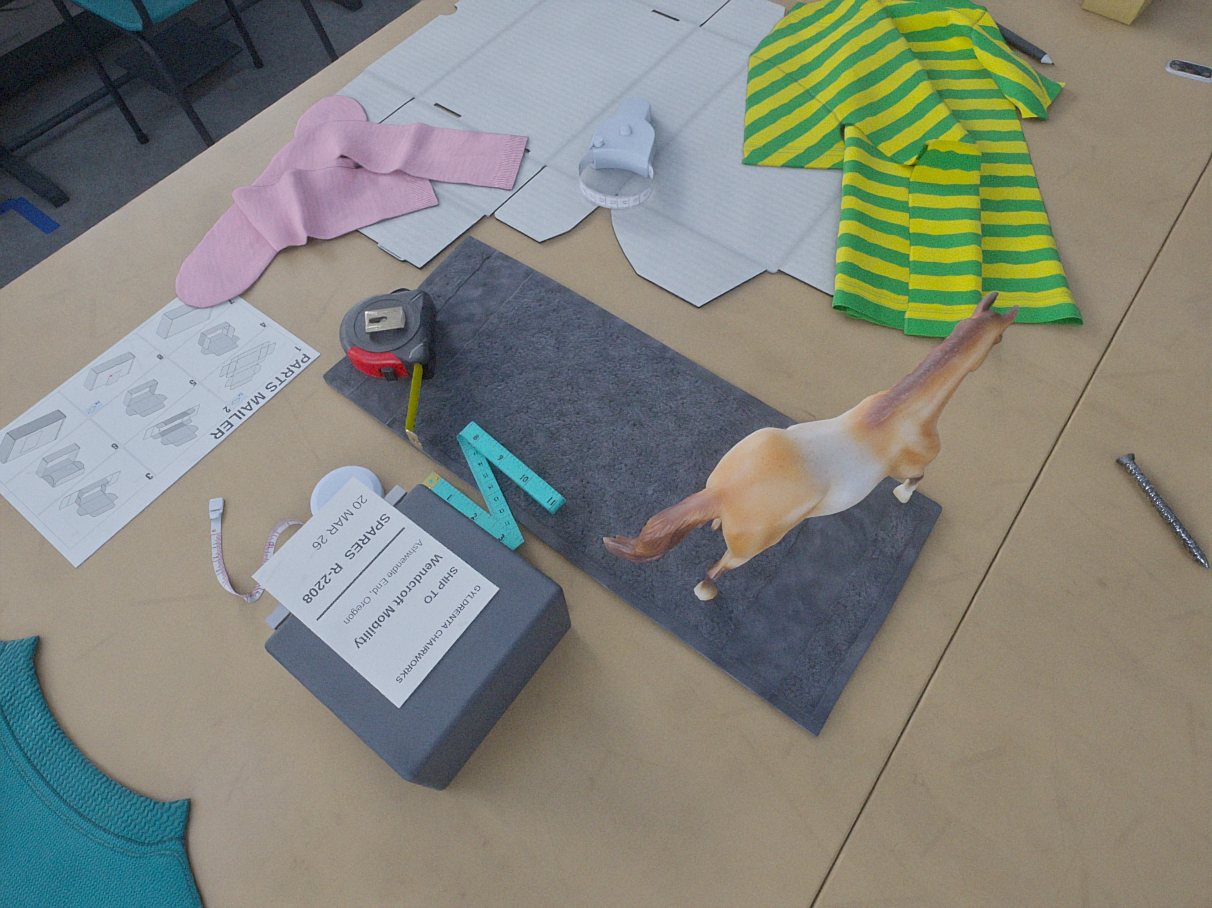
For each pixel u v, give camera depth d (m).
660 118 0.679
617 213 0.621
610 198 0.609
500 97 0.702
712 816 0.398
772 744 0.415
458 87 0.712
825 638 0.438
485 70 0.724
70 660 0.453
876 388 0.529
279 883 0.390
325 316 0.581
